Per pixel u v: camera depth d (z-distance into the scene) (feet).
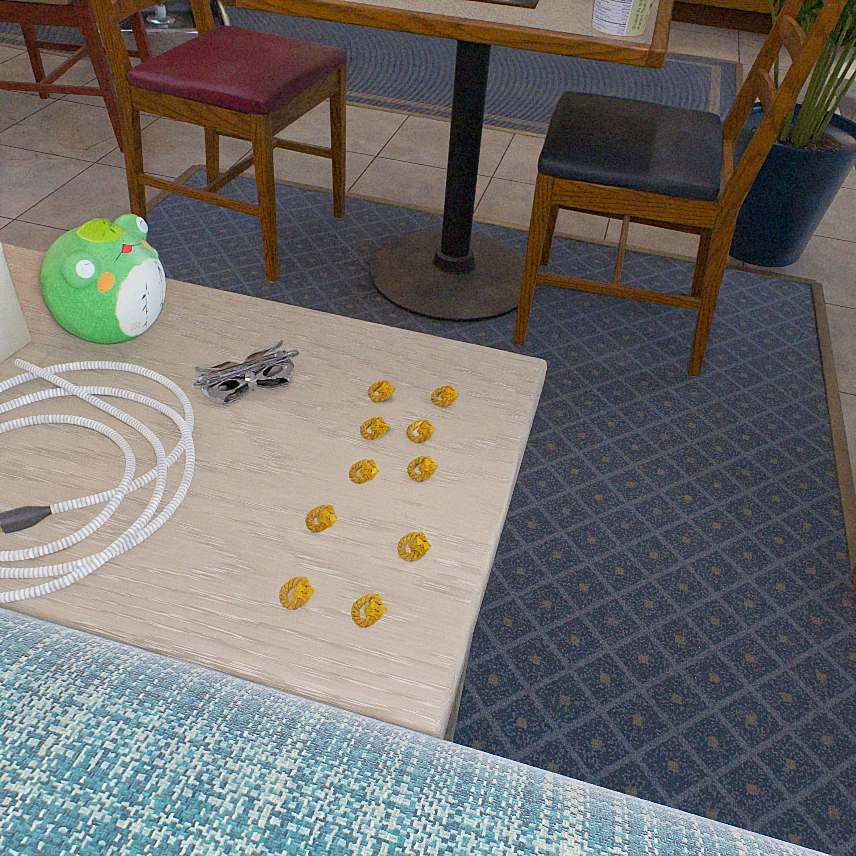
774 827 3.802
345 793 1.013
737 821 3.812
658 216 5.570
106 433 1.799
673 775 3.958
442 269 7.006
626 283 7.313
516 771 1.100
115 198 7.910
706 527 5.178
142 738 1.046
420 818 0.996
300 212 7.926
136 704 1.089
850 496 5.450
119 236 1.901
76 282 1.836
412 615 1.510
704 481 5.487
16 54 10.622
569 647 4.459
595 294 7.145
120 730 1.052
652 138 5.741
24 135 8.832
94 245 1.869
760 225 7.392
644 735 4.103
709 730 4.145
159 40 9.979
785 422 5.999
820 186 7.032
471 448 1.854
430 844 0.970
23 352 2.013
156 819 0.964
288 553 1.599
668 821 1.057
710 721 4.182
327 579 1.559
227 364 1.962
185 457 1.778
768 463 5.658
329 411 1.919
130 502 1.673
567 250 7.689
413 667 1.430
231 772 1.020
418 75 10.944
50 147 8.653
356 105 10.005
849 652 4.544
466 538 1.655
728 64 12.078
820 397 6.247
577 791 1.083
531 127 9.848
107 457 1.764
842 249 8.031
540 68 11.446
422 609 1.521
